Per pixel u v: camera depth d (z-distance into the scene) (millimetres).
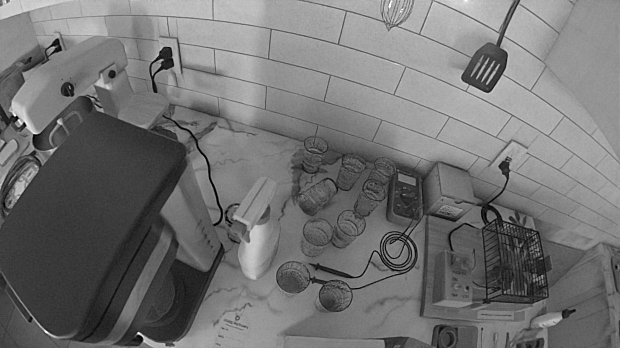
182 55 607
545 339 395
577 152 453
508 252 470
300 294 471
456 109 524
